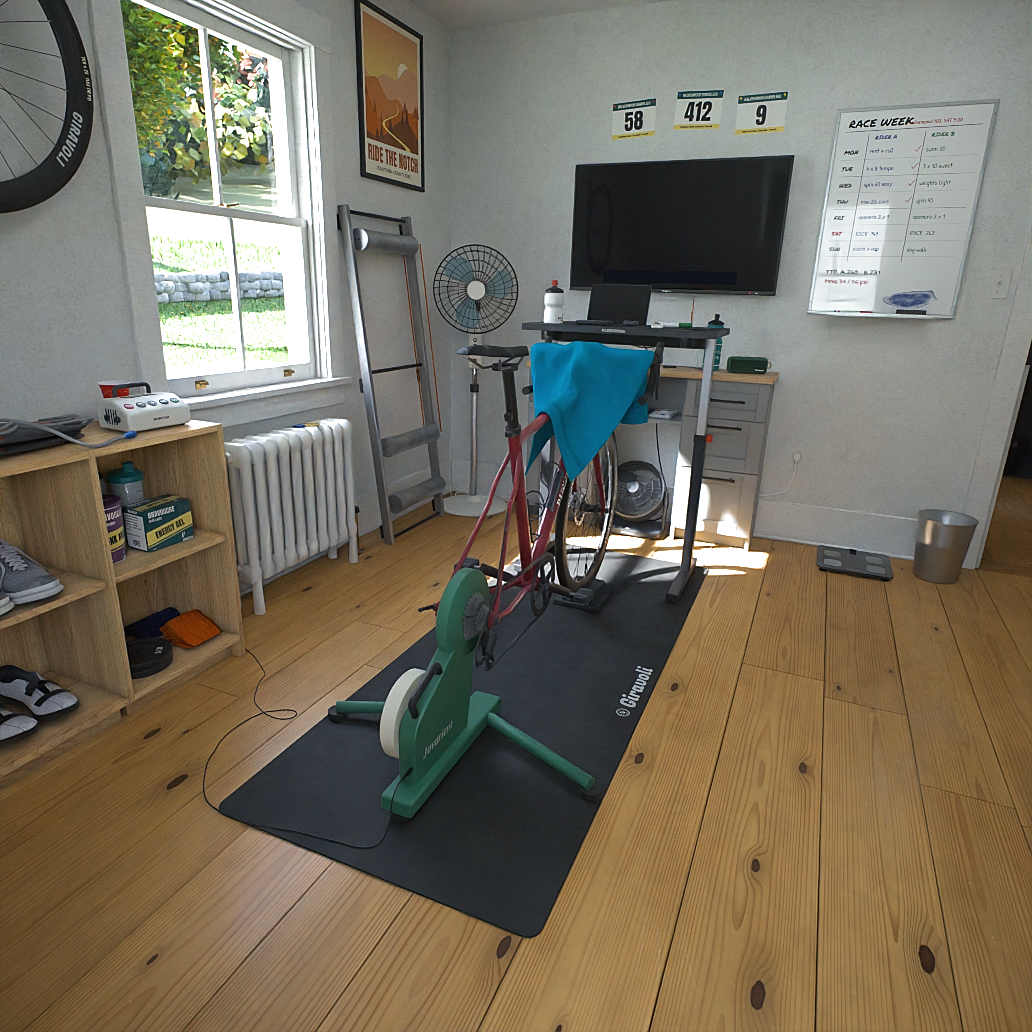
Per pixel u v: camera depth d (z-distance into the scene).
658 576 2.898
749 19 2.885
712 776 1.712
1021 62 2.583
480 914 1.309
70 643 1.867
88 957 1.211
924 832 1.550
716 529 3.231
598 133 3.241
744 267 3.084
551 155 3.353
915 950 1.268
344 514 2.849
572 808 1.584
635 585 2.802
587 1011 1.144
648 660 2.232
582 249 3.347
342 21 2.695
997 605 2.726
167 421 1.893
